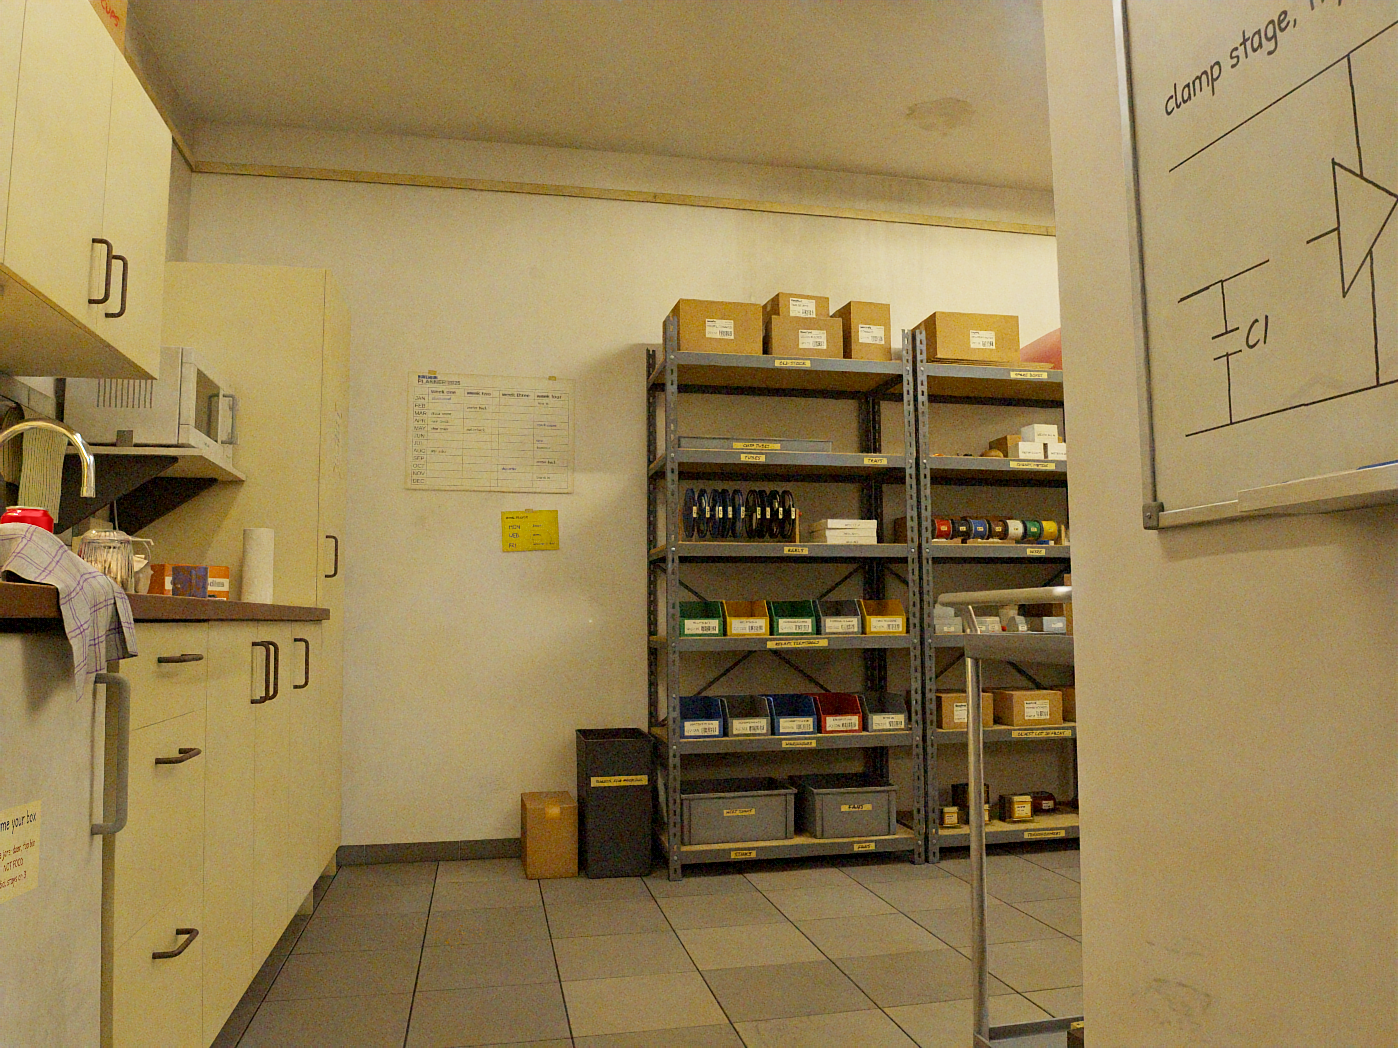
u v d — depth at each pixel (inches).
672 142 154.46
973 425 166.39
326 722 123.26
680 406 156.15
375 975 96.15
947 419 165.49
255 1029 82.73
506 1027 83.69
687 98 141.19
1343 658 32.88
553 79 135.63
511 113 144.74
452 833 143.67
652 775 149.53
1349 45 32.06
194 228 143.18
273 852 91.75
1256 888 36.49
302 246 146.20
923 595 142.22
